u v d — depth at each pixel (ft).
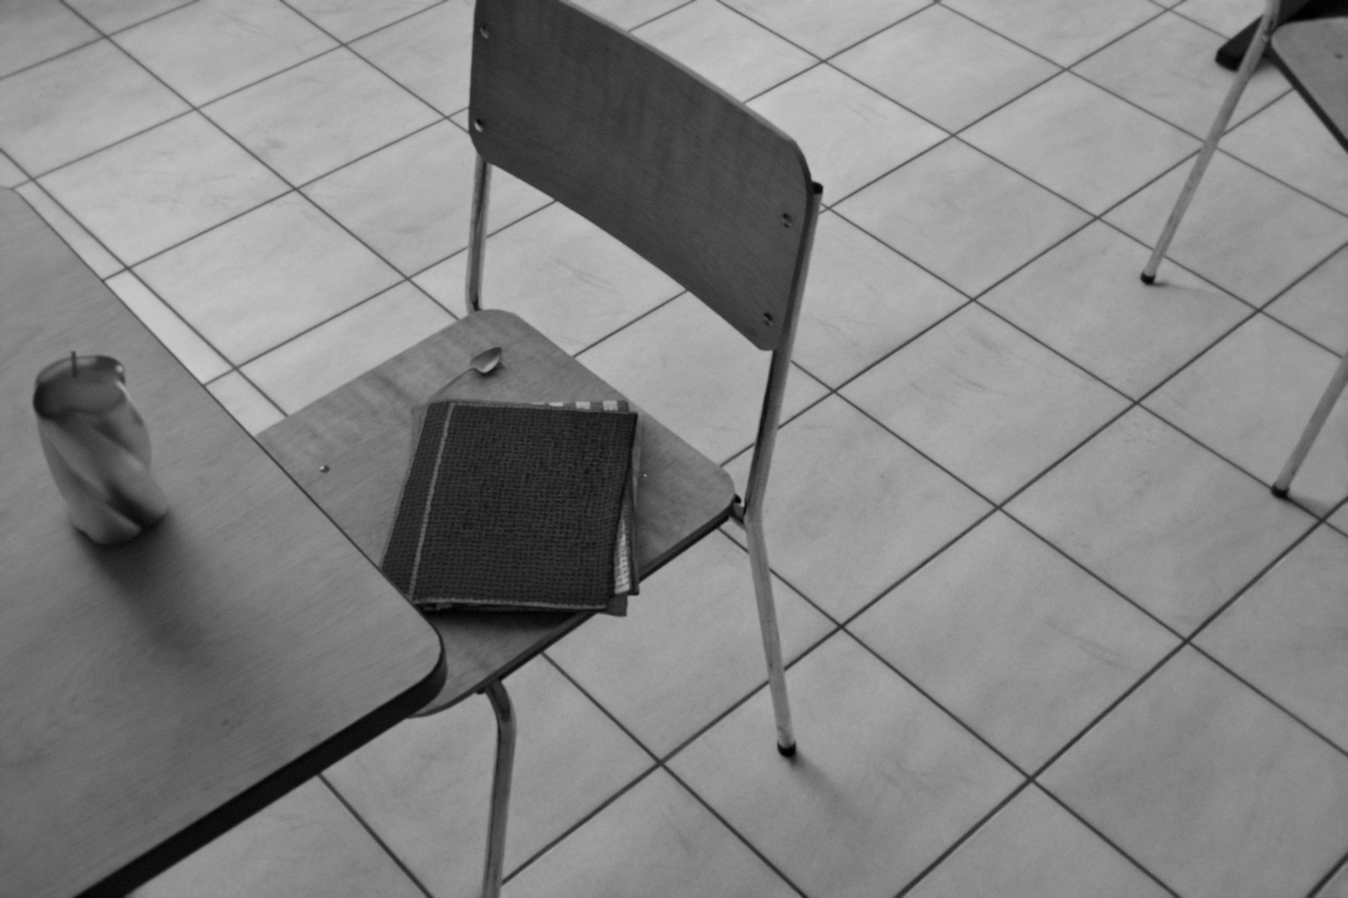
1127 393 7.919
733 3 10.301
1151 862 6.175
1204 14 10.273
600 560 5.116
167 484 4.102
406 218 8.784
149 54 9.835
